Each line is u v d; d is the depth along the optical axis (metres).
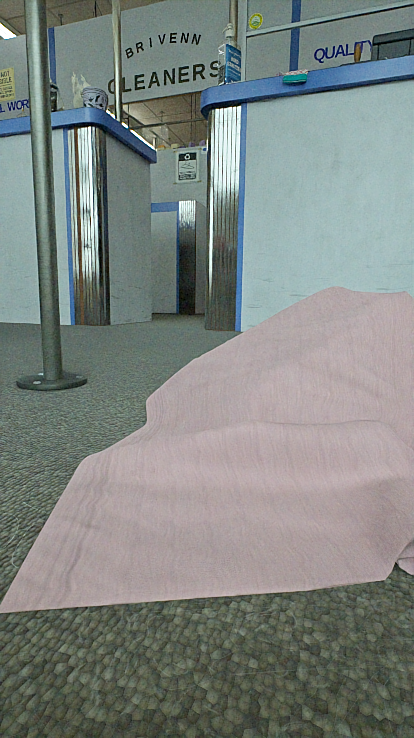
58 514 0.237
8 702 0.129
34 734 0.120
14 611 0.165
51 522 0.229
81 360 0.836
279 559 0.199
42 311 0.581
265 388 0.304
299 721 0.125
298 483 0.272
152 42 3.576
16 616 0.164
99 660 0.145
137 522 0.230
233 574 0.187
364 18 3.046
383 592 0.181
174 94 3.583
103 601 0.171
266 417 0.297
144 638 0.154
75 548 0.205
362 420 0.287
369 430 0.277
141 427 0.407
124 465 0.292
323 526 0.228
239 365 0.360
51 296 0.578
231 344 0.415
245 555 0.201
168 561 0.196
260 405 0.298
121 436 0.380
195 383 0.370
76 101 1.974
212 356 0.402
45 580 0.182
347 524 0.230
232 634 0.157
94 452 0.339
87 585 0.179
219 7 3.358
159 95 3.626
